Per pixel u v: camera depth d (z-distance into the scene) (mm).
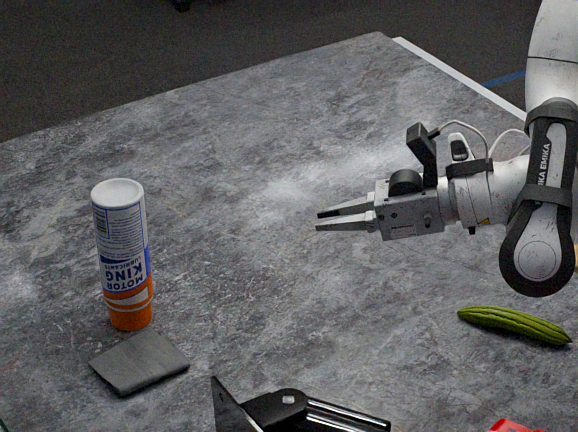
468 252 2120
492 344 1910
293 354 1864
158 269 2029
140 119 2460
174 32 4535
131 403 1746
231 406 1566
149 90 4132
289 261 2070
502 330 1942
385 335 1916
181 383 1791
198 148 2372
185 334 1889
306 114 2509
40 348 1836
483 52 4507
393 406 1777
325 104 2550
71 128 2417
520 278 1529
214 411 1633
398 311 1970
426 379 1832
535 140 1544
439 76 2686
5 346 1833
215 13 4697
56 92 4094
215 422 1645
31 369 1792
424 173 1618
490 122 2520
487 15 4799
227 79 2626
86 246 2073
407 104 2567
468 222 1627
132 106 2505
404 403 1784
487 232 2176
